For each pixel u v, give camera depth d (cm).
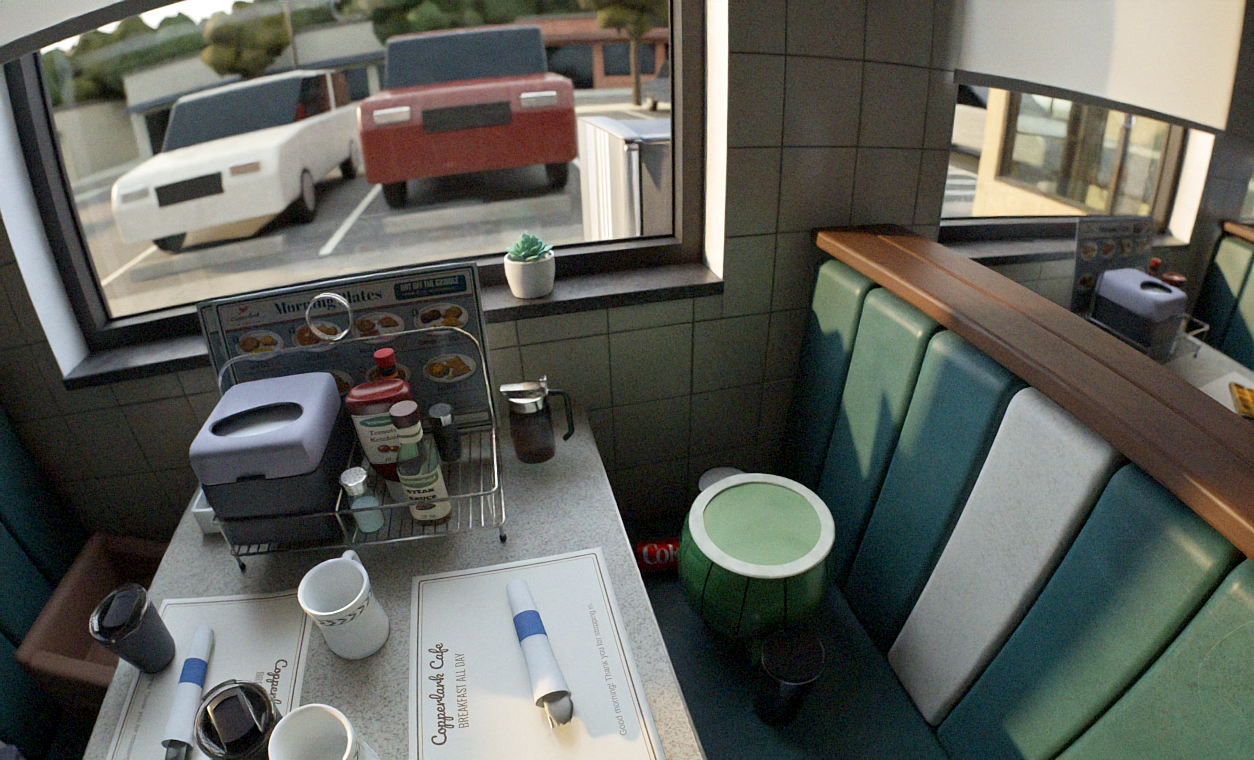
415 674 55.2
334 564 58.3
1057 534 50.8
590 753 47.9
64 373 74.8
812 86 86.2
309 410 65.8
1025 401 55.9
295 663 54.8
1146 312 94.5
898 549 79.0
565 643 59.6
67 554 78.2
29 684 58.2
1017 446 56.6
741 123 86.8
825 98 87.7
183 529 72.3
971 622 63.2
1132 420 42.1
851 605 92.1
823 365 97.5
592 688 54.5
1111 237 111.8
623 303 95.3
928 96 91.6
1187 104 104.9
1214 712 29.8
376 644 57.0
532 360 98.0
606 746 48.5
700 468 119.8
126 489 88.3
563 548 72.5
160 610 58.4
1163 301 91.5
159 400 82.9
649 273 102.0
